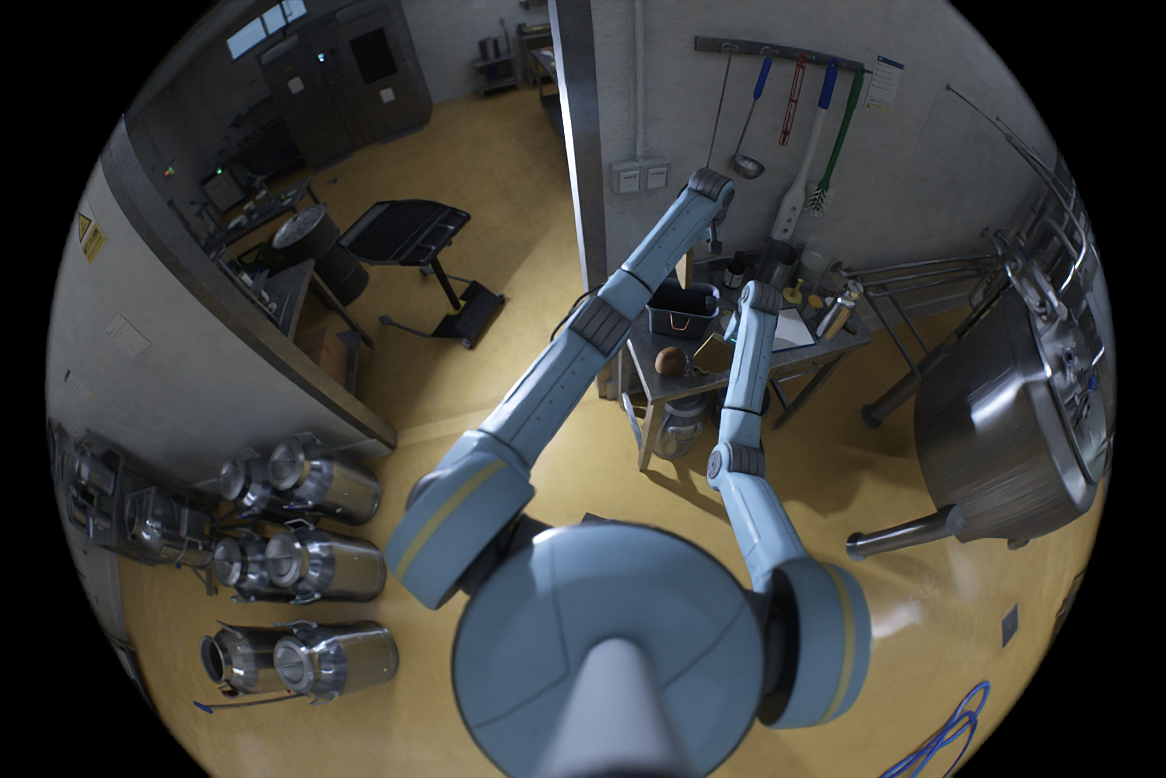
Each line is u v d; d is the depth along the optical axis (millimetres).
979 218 1257
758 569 463
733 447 677
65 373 534
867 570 1465
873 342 2084
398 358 2325
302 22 2726
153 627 1337
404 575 357
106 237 411
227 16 935
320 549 1288
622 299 642
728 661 254
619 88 710
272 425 1509
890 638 1264
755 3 513
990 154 837
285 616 1553
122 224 438
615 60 645
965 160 905
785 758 1069
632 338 1147
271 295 1574
